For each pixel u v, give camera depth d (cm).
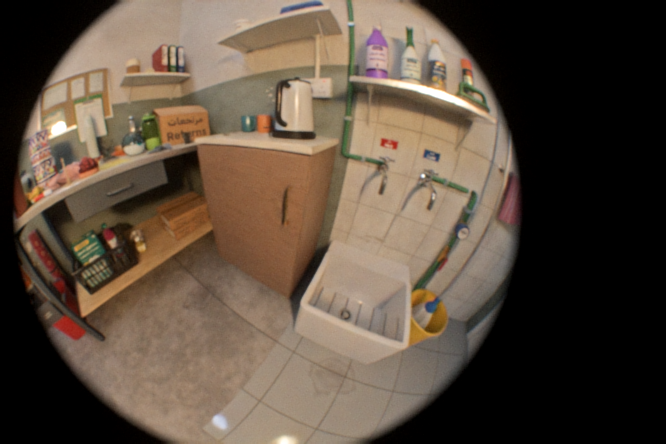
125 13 38.5
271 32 49.5
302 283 102.2
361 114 58.2
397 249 71.5
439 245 55.7
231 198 73.6
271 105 80.7
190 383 46.8
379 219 72.5
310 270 111.6
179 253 123.7
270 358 61.9
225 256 105.6
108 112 75.5
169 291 92.1
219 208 83.5
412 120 46.4
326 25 39.4
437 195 50.5
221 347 65.7
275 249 70.7
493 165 26.3
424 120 43.1
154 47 79.3
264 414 37.3
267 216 64.6
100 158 69.3
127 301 79.0
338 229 89.5
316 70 57.6
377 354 44.7
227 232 89.3
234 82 85.9
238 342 68.8
